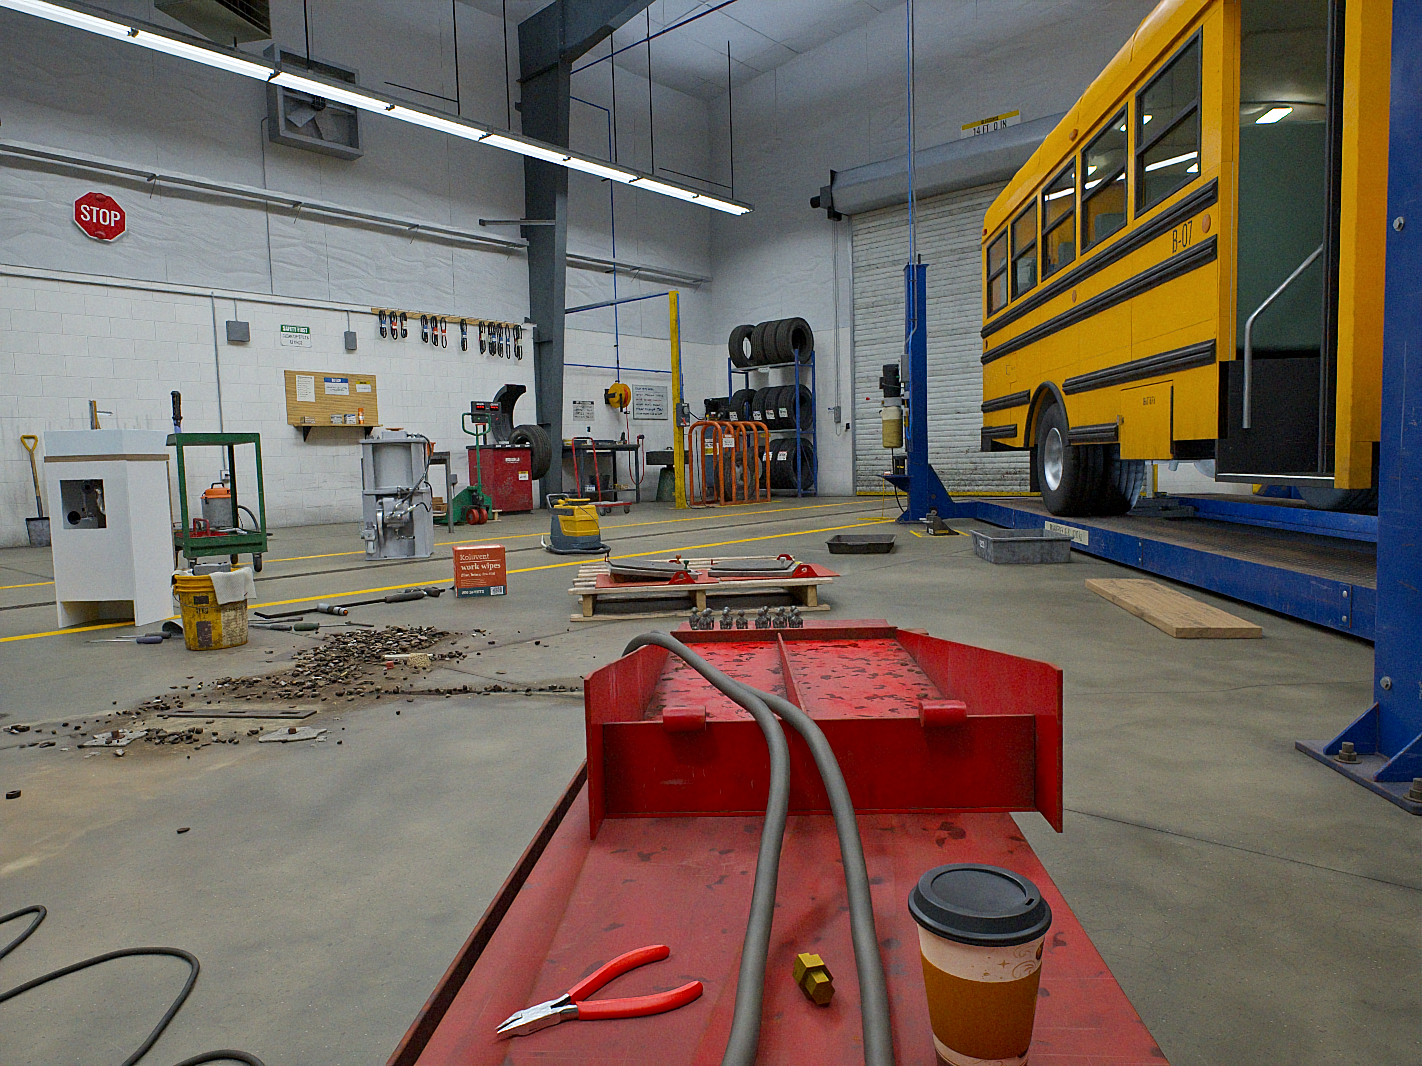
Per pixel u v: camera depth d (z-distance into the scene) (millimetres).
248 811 1752
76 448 3883
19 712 2542
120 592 3923
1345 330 2945
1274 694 2368
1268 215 3812
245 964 1208
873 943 680
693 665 1243
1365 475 2941
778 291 15391
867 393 14169
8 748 2206
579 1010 635
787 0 13117
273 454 10508
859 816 981
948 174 12559
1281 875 1376
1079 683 2534
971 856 876
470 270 12565
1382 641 1815
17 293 8679
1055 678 902
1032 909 537
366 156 11388
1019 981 532
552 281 12950
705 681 1571
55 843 1625
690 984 658
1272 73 5669
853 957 706
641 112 14877
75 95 9100
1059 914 762
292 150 10713
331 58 11034
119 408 9339
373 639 3321
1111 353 5024
